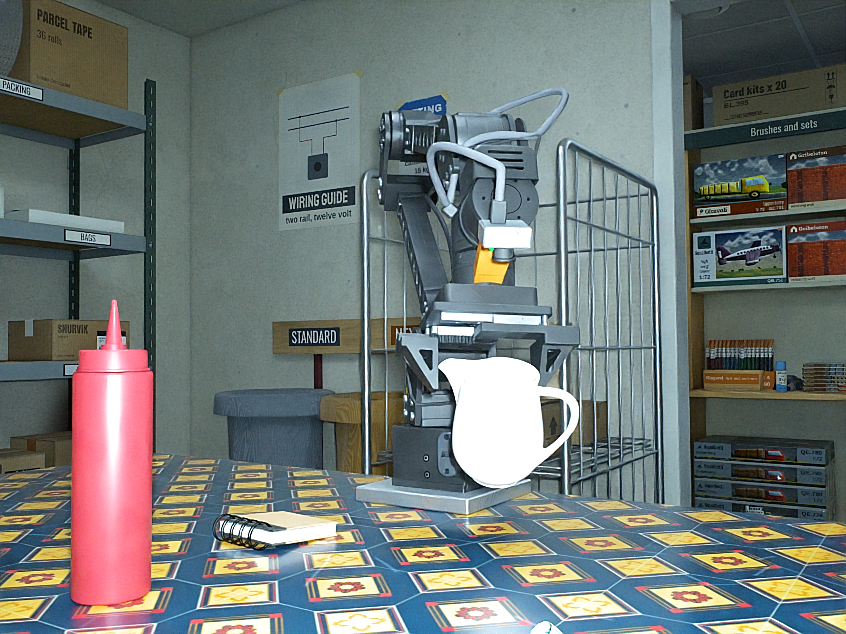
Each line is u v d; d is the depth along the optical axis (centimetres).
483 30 277.2
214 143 350.7
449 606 52.9
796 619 49.8
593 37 254.9
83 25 266.1
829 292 382.9
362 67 306.2
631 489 245.1
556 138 261.2
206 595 55.8
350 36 309.8
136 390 55.1
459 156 71.3
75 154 308.9
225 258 345.4
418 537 72.1
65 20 260.6
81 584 53.8
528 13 267.8
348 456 253.0
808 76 368.3
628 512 81.9
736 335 405.8
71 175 308.2
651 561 63.4
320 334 309.7
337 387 309.7
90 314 316.0
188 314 356.5
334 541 70.9
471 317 68.8
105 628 49.4
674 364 237.3
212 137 351.5
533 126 265.9
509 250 61.4
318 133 317.5
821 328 384.5
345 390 307.5
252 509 85.3
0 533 75.3
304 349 314.1
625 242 247.7
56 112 273.8
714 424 410.8
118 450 54.1
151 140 284.3
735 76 421.0
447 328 72.4
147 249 281.7
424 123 101.9
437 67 287.3
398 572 61.0
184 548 69.0
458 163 71.1
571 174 258.1
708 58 393.8
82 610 52.9
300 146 322.7
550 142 262.4
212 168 351.1
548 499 89.2
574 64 258.3
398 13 297.4
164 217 346.9
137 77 337.2
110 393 54.0
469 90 279.8
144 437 55.6
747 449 367.3
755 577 58.8
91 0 319.9
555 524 76.7
